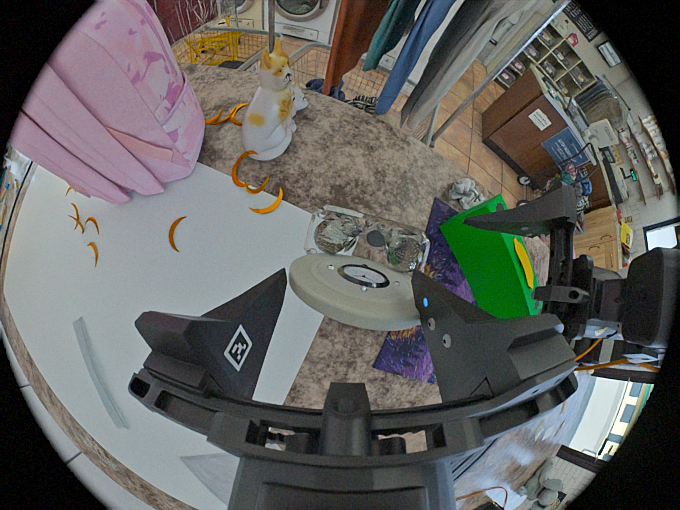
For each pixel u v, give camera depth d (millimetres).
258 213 296
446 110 1645
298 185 314
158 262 256
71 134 78
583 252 1260
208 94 315
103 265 230
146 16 61
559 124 926
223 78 326
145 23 66
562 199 87
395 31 367
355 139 346
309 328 283
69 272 204
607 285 62
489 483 273
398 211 336
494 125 1488
